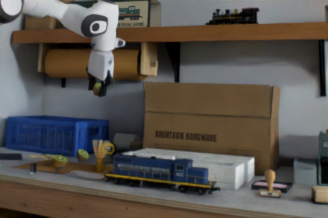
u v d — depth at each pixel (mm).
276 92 1709
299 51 1878
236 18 1843
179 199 1179
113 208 1250
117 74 1973
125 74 1955
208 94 1704
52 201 1335
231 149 1635
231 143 1639
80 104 2267
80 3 2124
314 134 1789
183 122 1732
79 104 2270
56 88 2347
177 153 1603
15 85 2182
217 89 1691
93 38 1587
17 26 2217
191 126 1715
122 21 2015
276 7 1955
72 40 2003
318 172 1406
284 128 1842
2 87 2095
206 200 1178
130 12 2008
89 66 1646
